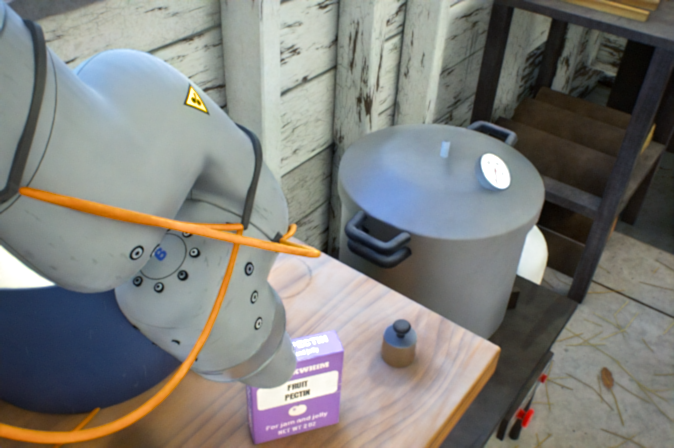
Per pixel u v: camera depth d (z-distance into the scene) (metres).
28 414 0.609
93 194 0.292
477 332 1.139
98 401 0.605
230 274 0.344
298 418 0.592
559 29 2.148
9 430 0.210
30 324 0.523
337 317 0.724
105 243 0.306
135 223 0.313
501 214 1.006
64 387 0.581
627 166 1.704
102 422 0.606
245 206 0.382
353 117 1.544
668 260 2.184
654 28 1.552
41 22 0.892
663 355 1.854
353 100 1.519
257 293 0.403
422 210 0.997
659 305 2.013
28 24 0.271
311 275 0.775
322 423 0.609
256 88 1.180
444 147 1.069
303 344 0.559
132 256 0.321
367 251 0.996
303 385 0.566
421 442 0.605
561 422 1.662
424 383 0.658
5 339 0.536
